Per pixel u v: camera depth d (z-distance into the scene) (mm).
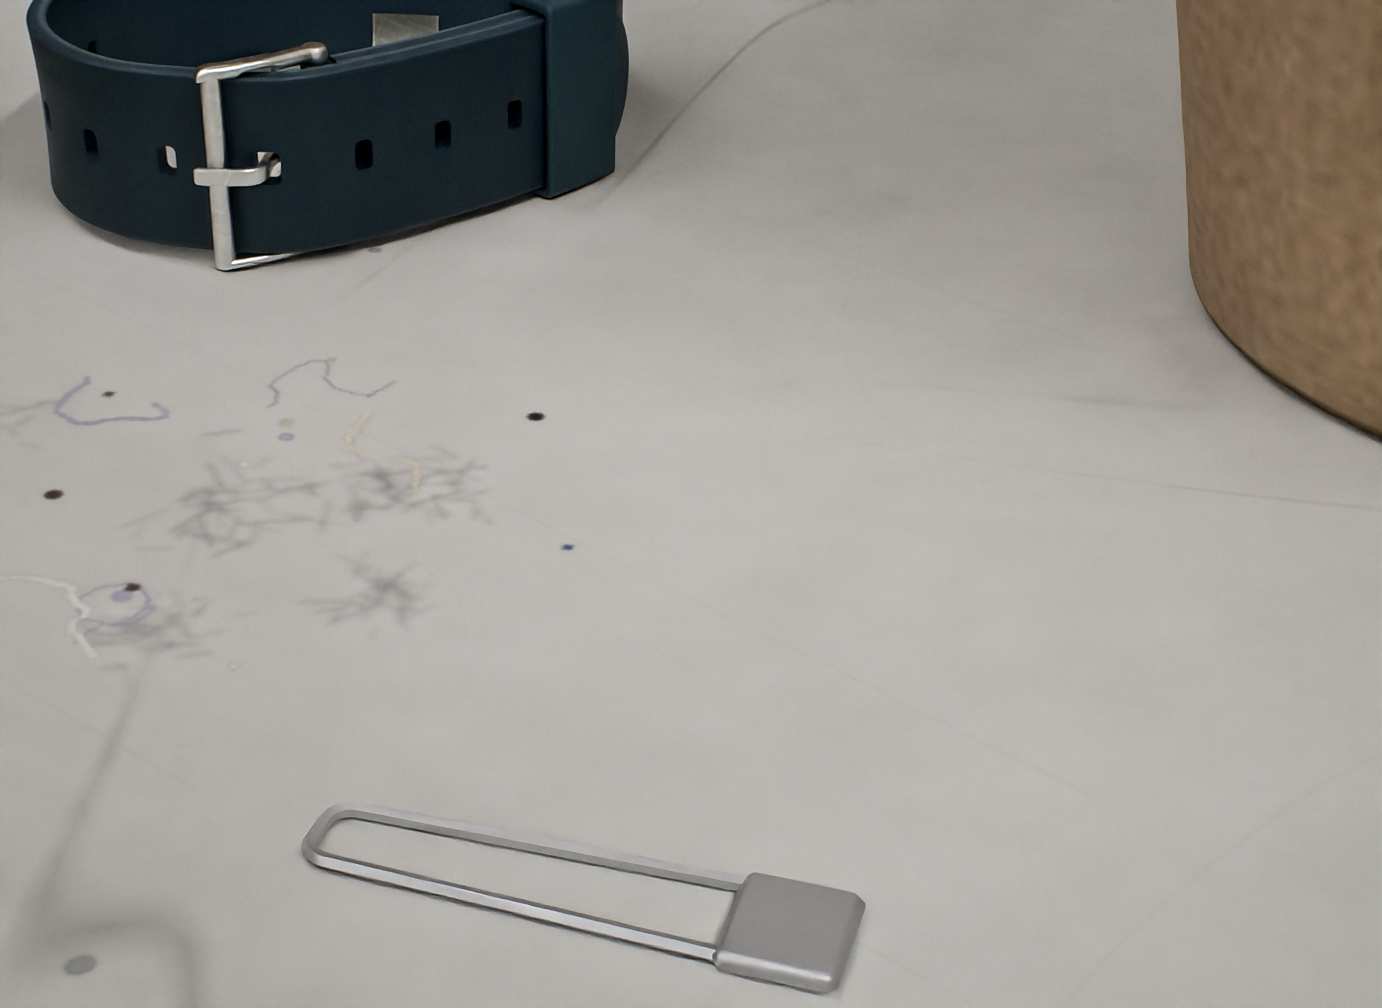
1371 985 161
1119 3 330
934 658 193
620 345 239
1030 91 301
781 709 187
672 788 178
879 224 265
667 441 223
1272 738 185
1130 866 171
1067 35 319
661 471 218
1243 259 231
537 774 179
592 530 209
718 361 237
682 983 160
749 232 263
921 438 224
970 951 163
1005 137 288
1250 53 217
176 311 243
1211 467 221
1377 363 220
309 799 176
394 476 216
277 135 244
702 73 304
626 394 230
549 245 259
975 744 184
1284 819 176
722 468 219
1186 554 208
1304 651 195
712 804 176
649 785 178
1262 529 212
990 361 238
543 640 194
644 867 169
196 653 192
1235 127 225
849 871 170
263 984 159
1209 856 173
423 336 240
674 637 195
